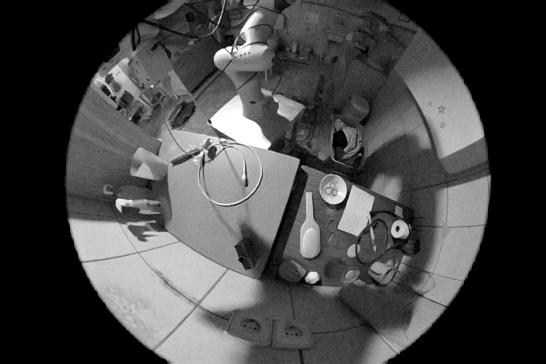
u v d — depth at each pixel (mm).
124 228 141
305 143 1272
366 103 894
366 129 1055
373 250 327
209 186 336
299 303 210
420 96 188
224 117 601
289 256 334
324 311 175
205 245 300
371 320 84
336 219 355
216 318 101
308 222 344
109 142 109
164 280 119
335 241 341
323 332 99
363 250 330
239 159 352
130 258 90
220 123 593
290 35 1393
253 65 270
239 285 236
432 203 238
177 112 1236
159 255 178
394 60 350
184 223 312
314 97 1434
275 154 355
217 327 80
